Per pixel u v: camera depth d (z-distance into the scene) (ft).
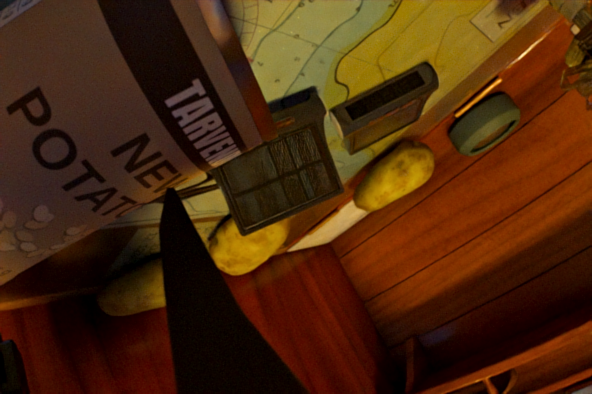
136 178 0.349
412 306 2.007
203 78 0.309
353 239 2.237
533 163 1.596
